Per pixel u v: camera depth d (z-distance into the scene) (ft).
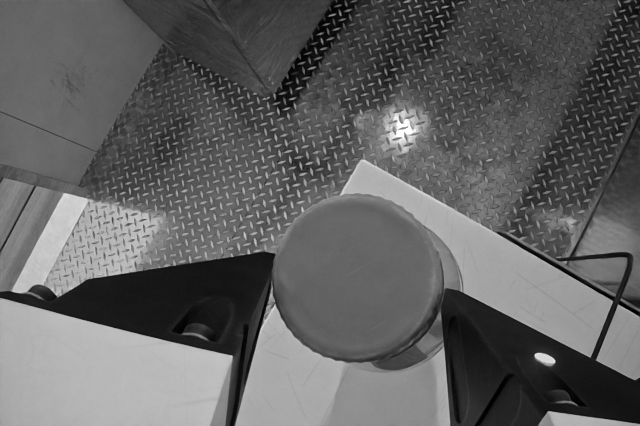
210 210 4.487
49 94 3.621
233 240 4.415
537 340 0.328
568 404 0.233
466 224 0.927
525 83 4.168
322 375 0.935
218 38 3.353
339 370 0.931
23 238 4.797
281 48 3.836
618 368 0.845
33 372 0.181
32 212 4.816
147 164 4.655
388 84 4.369
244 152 4.506
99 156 4.595
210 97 4.636
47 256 4.712
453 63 4.297
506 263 0.906
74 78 3.776
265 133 4.496
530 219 4.018
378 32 4.449
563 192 3.999
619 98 4.012
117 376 0.189
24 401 0.169
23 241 4.792
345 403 0.921
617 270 2.829
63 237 4.706
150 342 0.209
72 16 3.413
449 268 0.489
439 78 4.300
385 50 4.415
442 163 4.201
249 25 3.201
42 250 4.730
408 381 0.907
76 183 4.494
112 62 4.083
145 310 0.249
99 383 0.184
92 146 4.436
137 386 0.187
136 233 4.582
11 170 3.638
